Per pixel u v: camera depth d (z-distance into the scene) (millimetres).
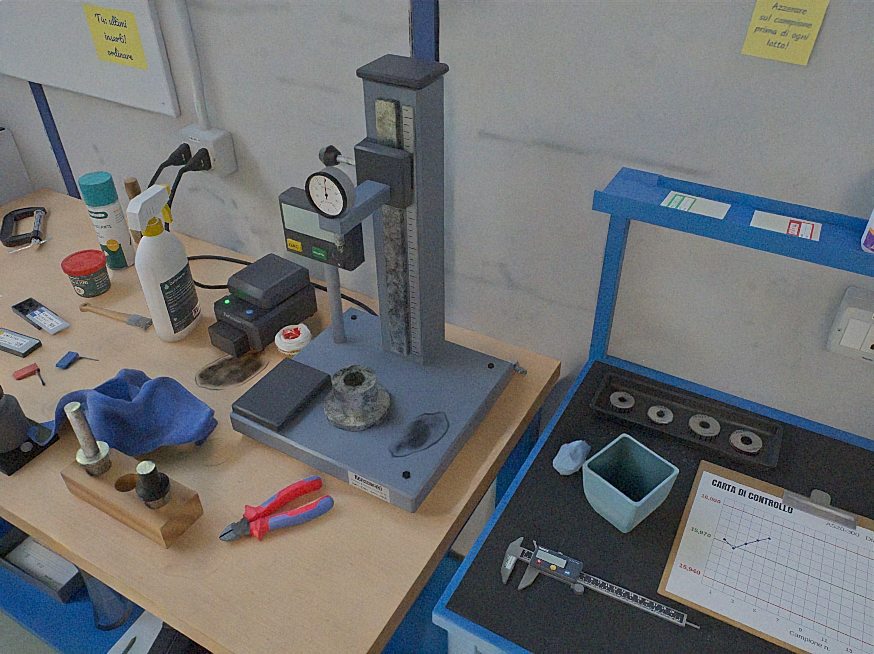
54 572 1732
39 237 1606
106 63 1440
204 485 1059
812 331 1016
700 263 1046
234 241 1576
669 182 952
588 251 1131
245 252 1578
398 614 910
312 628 878
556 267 1179
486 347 1312
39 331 1361
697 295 1077
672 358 1161
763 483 980
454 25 1039
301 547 972
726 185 966
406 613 1003
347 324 1289
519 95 1047
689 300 1088
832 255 815
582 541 912
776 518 933
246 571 943
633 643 804
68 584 1666
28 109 1701
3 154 1787
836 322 943
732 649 798
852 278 949
